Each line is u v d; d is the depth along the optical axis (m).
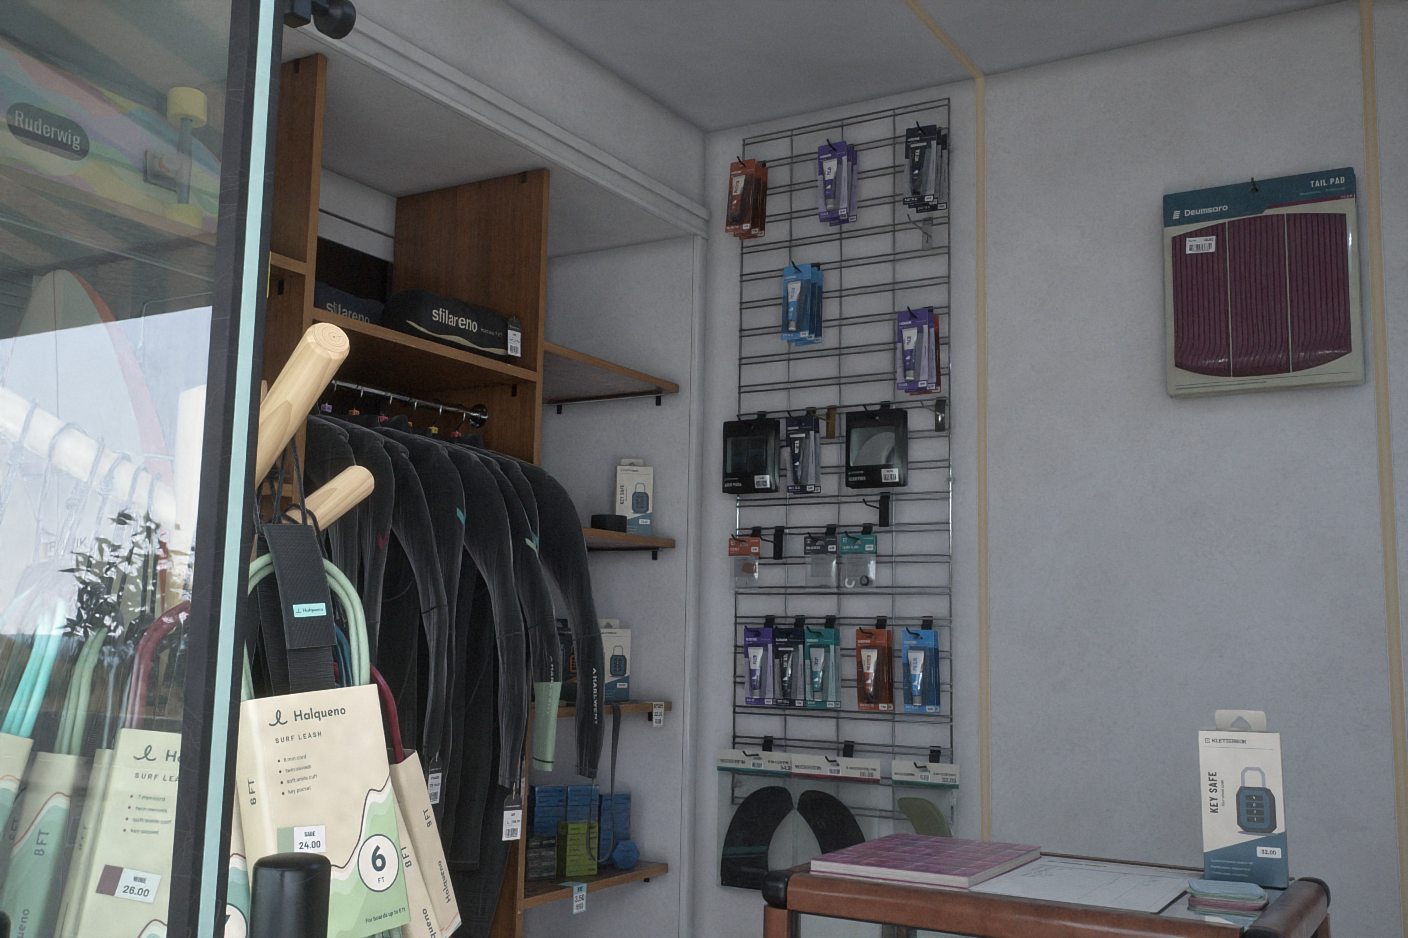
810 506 3.408
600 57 3.243
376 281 3.341
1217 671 2.867
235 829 0.885
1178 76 3.066
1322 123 2.896
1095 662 2.999
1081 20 3.009
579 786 3.396
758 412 3.477
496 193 3.190
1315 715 2.761
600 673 2.855
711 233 3.665
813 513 3.402
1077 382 3.097
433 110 2.804
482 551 2.722
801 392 3.462
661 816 3.456
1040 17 2.998
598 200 3.354
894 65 3.256
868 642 3.180
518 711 2.628
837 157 3.342
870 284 3.399
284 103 2.568
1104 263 3.099
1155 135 3.076
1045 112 3.218
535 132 3.027
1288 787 2.771
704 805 3.458
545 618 2.719
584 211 3.442
